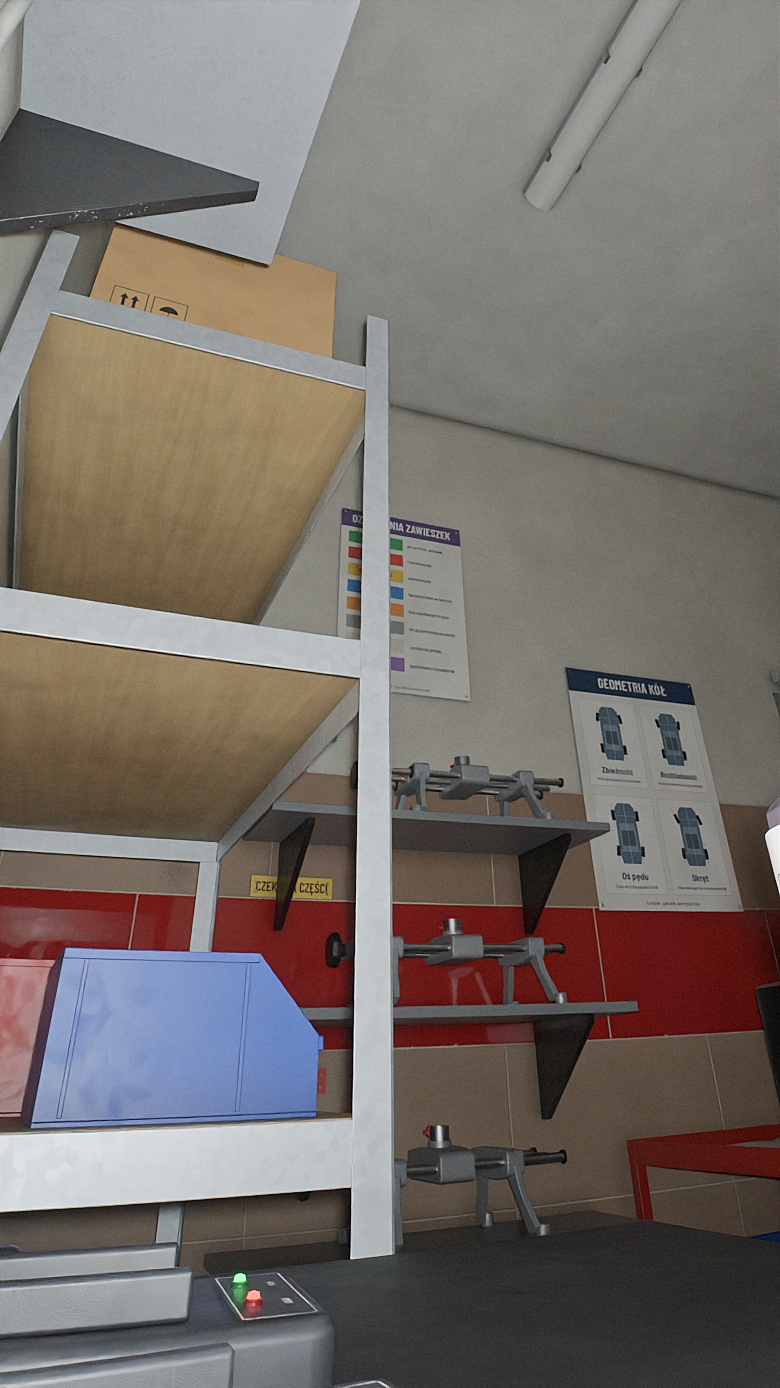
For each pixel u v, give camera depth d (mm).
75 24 722
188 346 1091
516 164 2264
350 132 2168
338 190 2307
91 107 785
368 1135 648
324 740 1079
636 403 3083
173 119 799
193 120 801
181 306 1190
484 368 2902
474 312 2691
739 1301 407
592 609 2820
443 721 2344
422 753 2260
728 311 2730
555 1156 1609
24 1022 896
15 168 729
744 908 2345
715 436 3261
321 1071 1717
